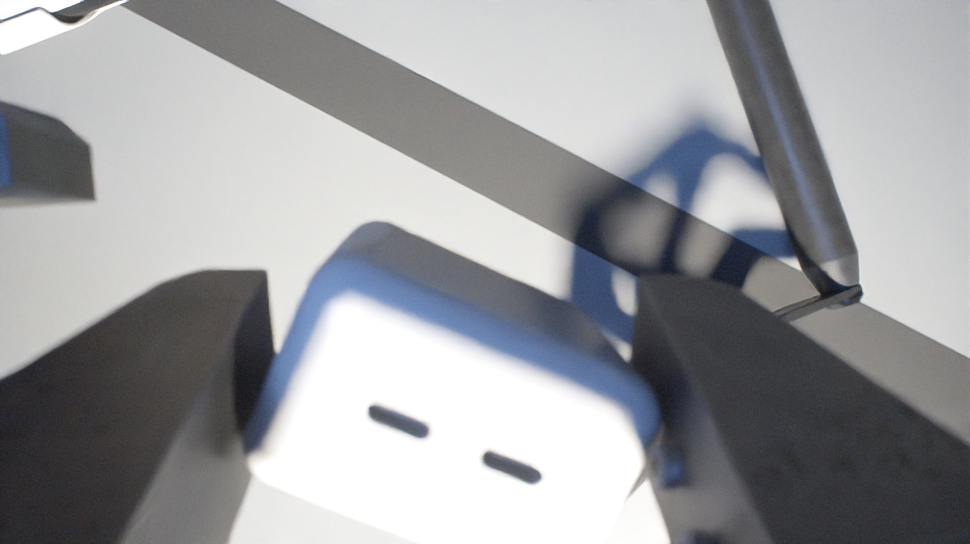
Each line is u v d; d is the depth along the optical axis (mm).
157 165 332
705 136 311
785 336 105
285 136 327
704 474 89
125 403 86
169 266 332
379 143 323
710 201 312
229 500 100
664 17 312
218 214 330
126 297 334
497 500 102
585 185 316
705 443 89
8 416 84
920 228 304
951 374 304
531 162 318
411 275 103
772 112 287
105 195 334
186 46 330
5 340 340
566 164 316
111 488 74
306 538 329
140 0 331
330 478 100
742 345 102
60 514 70
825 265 284
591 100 315
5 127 108
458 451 100
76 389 88
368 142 324
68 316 337
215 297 110
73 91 335
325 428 98
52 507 71
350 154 324
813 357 100
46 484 74
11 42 324
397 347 97
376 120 323
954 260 303
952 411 304
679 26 311
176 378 91
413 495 101
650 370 114
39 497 72
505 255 319
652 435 103
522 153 318
